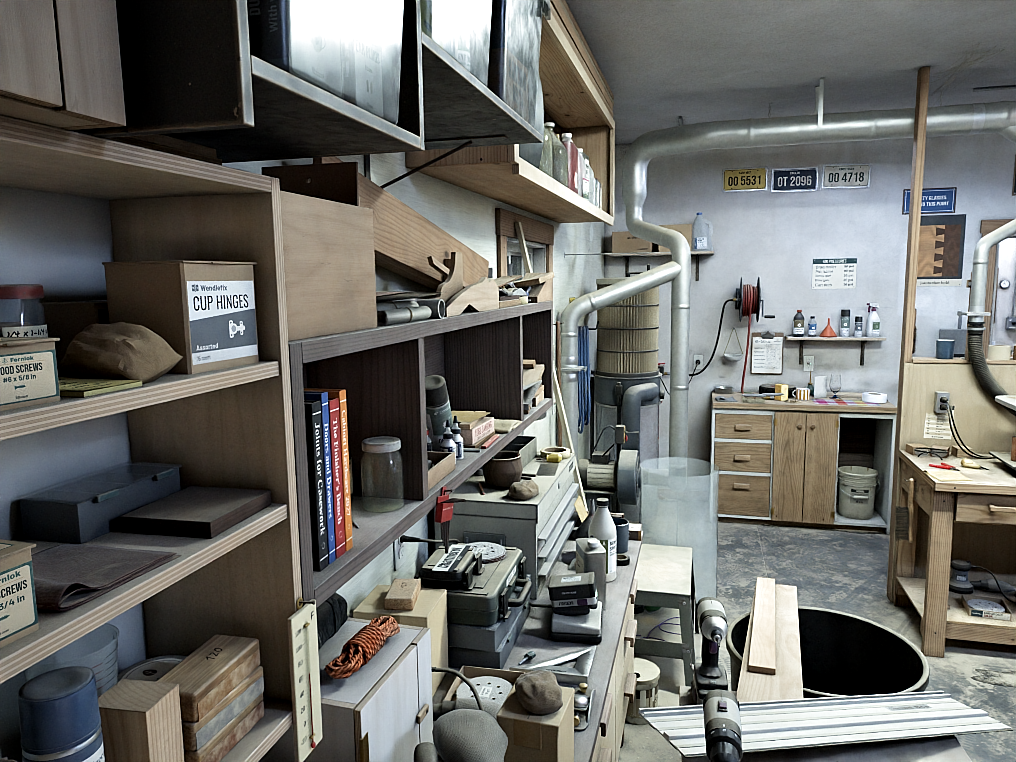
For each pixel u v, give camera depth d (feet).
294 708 3.230
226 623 3.354
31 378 2.035
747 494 17.456
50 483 2.953
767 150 17.906
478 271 7.580
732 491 17.535
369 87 2.849
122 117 1.993
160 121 2.066
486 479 7.285
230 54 1.984
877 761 4.809
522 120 5.009
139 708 2.535
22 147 1.963
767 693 5.438
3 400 1.962
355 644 4.007
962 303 17.281
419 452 4.704
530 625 6.392
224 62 1.992
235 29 1.971
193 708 2.758
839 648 8.031
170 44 2.026
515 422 6.955
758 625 6.983
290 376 3.177
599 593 6.636
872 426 18.103
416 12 3.164
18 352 1.998
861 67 12.116
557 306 13.213
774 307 18.347
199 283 2.714
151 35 2.037
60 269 2.977
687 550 11.992
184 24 2.007
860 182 17.470
